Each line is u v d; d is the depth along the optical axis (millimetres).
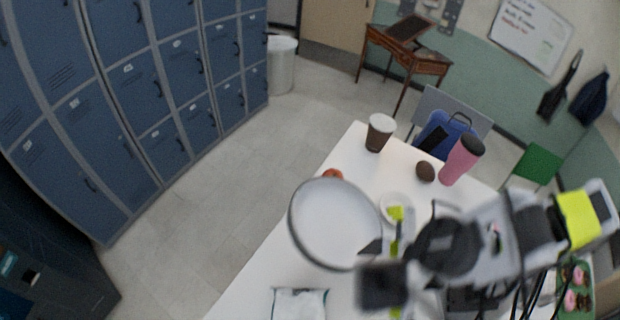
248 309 364
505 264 128
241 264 1072
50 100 423
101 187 804
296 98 2170
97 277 651
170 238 1092
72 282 436
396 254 253
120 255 932
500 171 1786
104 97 679
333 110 2091
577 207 120
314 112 2037
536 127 1874
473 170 1748
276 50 1788
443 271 142
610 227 77
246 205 1325
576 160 1467
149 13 687
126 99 797
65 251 517
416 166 636
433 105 967
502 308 341
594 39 749
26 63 258
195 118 1300
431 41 2150
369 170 649
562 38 1085
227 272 1028
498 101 2067
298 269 437
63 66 429
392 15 2197
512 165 1882
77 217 677
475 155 502
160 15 744
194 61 1083
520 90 1800
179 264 1001
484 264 146
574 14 814
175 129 1182
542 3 1042
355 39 2339
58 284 362
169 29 833
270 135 1770
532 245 124
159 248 1035
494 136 2216
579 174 1357
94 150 714
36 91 345
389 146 731
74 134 586
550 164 784
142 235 1060
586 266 359
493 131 2294
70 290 419
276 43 1953
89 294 524
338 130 1897
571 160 1573
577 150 1478
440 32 2020
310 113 2021
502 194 160
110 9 507
